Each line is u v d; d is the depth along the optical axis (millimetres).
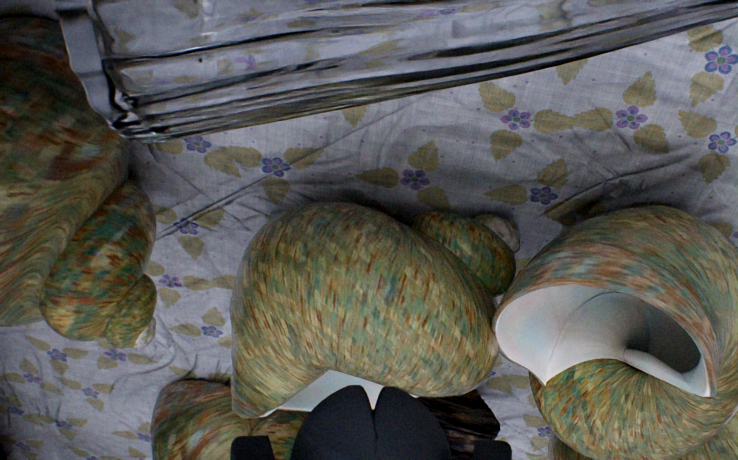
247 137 367
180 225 410
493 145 364
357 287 332
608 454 388
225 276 437
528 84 340
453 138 363
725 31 317
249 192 391
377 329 333
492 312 362
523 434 534
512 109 350
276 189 389
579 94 342
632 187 377
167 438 498
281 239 349
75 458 609
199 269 434
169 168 383
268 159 376
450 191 385
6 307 339
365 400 173
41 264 334
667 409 372
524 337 376
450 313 340
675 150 360
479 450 174
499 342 365
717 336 333
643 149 361
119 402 541
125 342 358
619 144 360
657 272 327
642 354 379
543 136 359
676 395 368
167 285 445
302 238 344
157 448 503
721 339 336
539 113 350
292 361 358
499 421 521
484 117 354
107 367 510
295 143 368
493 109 350
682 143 357
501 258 370
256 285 354
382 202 392
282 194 391
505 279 373
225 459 491
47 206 321
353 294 332
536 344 381
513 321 368
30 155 310
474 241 365
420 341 335
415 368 340
